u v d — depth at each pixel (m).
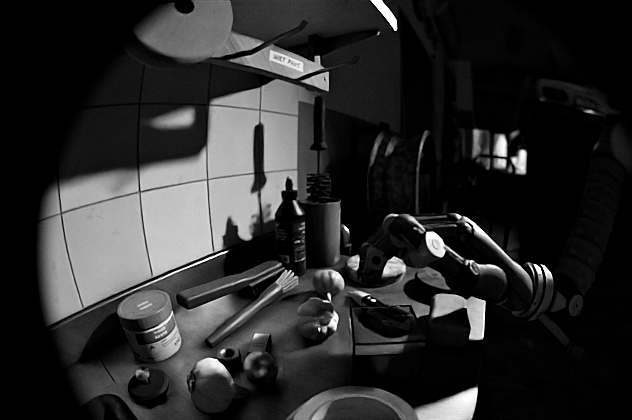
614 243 4.012
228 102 0.476
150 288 0.388
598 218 0.312
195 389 0.228
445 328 0.362
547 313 0.356
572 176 6.305
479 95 6.980
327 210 0.623
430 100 2.379
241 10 0.292
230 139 0.509
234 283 0.455
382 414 0.235
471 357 0.347
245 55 0.283
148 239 0.384
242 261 0.597
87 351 0.265
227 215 0.547
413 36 1.640
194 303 0.379
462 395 0.280
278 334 0.403
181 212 0.440
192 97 0.396
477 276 0.291
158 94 0.330
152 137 0.348
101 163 0.274
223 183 0.520
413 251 0.286
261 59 0.309
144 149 0.341
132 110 0.296
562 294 0.330
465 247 0.303
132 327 0.275
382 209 0.891
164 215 0.407
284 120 0.646
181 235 0.449
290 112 0.659
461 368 0.327
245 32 0.379
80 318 0.259
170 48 0.142
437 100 2.642
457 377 0.312
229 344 0.369
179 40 0.146
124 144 0.303
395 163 0.840
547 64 4.476
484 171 7.684
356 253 1.217
